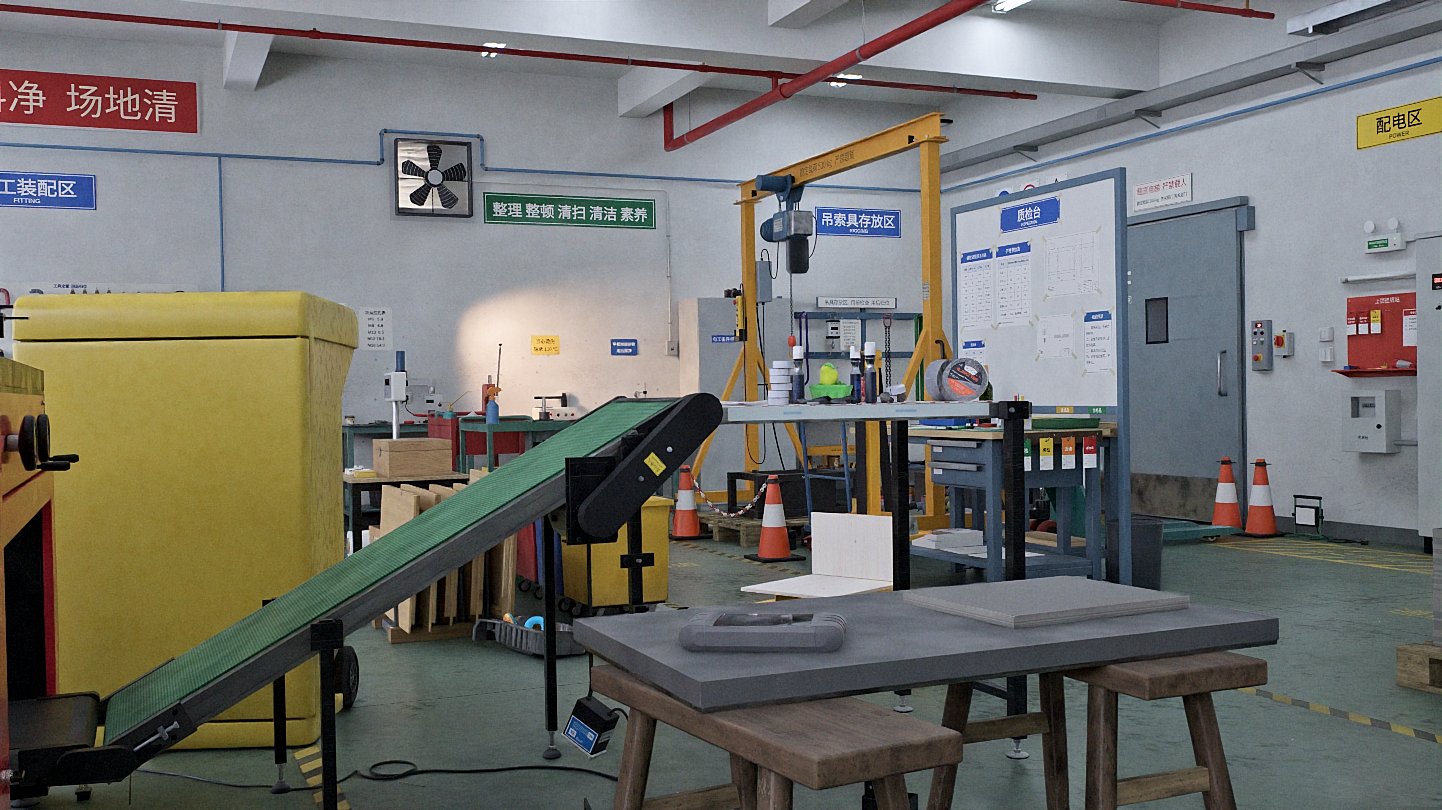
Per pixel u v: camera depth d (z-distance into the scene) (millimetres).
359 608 2936
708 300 11277
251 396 3815
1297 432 8862
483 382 10977
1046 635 1989
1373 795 3213
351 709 4297
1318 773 3402
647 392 11547
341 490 4364
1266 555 7741
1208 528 8460
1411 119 8010
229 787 3451
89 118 9783
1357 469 8431
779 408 3340
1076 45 9675
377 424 10174
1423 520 7667
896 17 9076
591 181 11333
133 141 9919
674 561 7957
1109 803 1981
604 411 3616
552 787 3400
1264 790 3268
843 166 8477
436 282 10818
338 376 4278
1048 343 6654
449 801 3297
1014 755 3587
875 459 5144
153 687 3065
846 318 12262
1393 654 4868
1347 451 8498
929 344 7601
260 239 10279
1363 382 8375
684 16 8460
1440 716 3957
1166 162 9930
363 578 3076
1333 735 3765
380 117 10632
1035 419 6256
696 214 11718
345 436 10541
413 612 5326
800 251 9133
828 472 9133
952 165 12188
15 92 9591
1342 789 3264
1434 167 7883
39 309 3792
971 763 3549
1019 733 2418
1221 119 9418
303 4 7541
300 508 3821
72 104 9738
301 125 10393
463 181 10892
